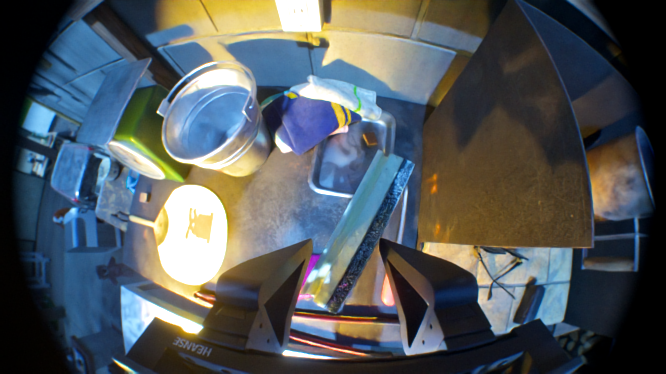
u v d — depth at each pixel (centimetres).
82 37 22.8
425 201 38.2
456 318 5.5
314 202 42.0
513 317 30.3
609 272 19.7
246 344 5.1
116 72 25.8
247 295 6.5
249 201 42.5
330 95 36.5
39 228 124.8
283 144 41.0
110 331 95.2
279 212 41.8
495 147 18.4
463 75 25.8
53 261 114.1
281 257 9.8
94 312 104.3
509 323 30.1
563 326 31.0
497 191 17.6
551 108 10.4
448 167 30.1
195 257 39.8
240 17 29.1
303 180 43.1
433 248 34.9
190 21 28.5
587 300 23.5
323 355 35.7
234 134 27.3
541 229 11.1
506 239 15.1
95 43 26.6
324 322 36.6
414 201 41.3
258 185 43.2
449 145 30.4
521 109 14.1
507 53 15.1
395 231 40.2
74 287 109.0
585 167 7.6
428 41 30.0
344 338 35.6
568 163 9.1
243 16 28.9
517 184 14.6
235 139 28.7
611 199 16.2
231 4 26.0
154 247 40.6
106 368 89.8
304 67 42.7
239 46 36.8
